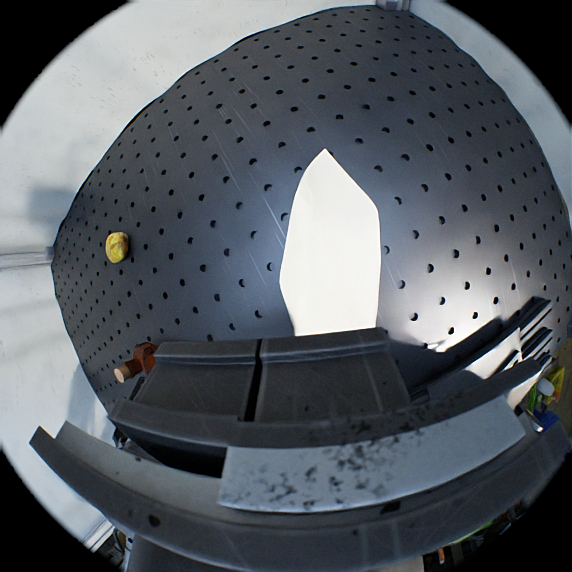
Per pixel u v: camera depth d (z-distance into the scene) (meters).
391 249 0.267
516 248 0.214
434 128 0.221
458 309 0.254
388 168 0.251
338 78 0.238
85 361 0.476
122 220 0.357
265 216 0.296
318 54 0.233
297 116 0.264
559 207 0.162
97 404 0.480
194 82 0.285
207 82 0.280
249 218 0.301
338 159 0.264
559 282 0.186
